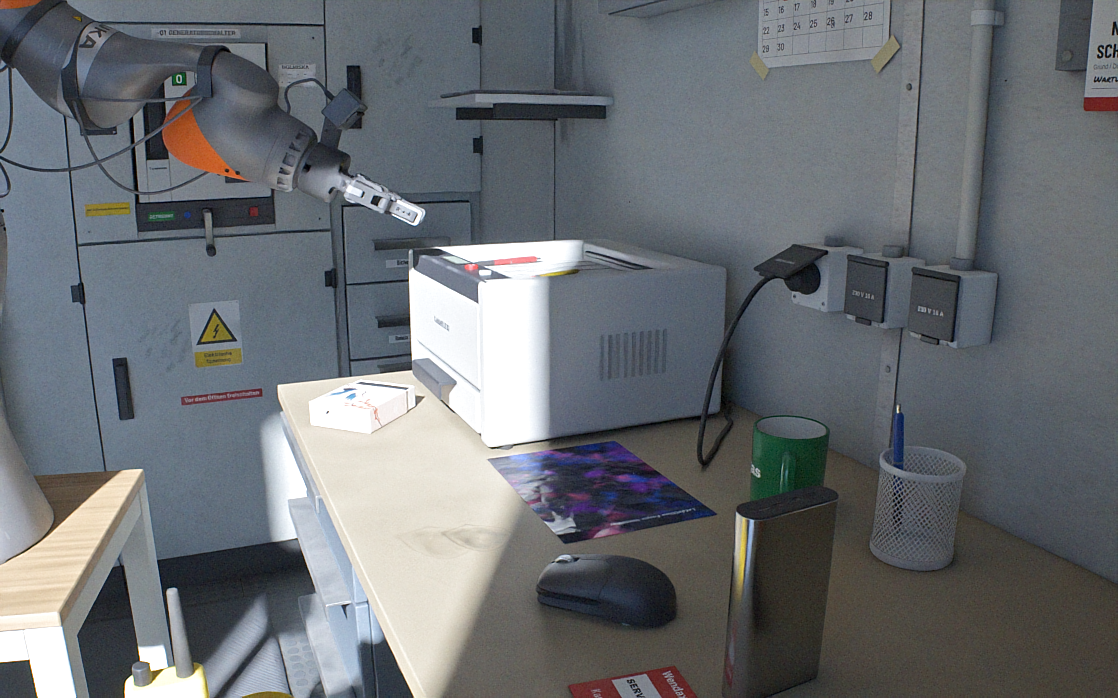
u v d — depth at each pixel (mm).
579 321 1108
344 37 2030
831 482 1004
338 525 909
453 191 2235
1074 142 756
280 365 2144
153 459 2058
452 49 2148
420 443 1132
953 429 927
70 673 776
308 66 2010
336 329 2207
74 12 1061
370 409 1160
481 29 2157
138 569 1107
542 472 1035
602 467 1051
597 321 1119
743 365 1284
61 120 1809
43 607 766
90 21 1069
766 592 581
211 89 1074
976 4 805
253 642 1941
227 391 2101
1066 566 788
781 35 1118
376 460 1070
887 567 798
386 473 1029
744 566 575
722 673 639
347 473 1027
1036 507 834
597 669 646
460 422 1216
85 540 904
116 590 2113
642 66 1461
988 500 890
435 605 736
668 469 1047
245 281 2062
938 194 914
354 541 852
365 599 1070
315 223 2104
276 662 1867
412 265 1352
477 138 2226
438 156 2197
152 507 2081
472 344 1107
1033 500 837
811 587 602
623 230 1584
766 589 580
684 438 1155
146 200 1871
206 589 2179
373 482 1001
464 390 1151
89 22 1064
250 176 1139
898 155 957
